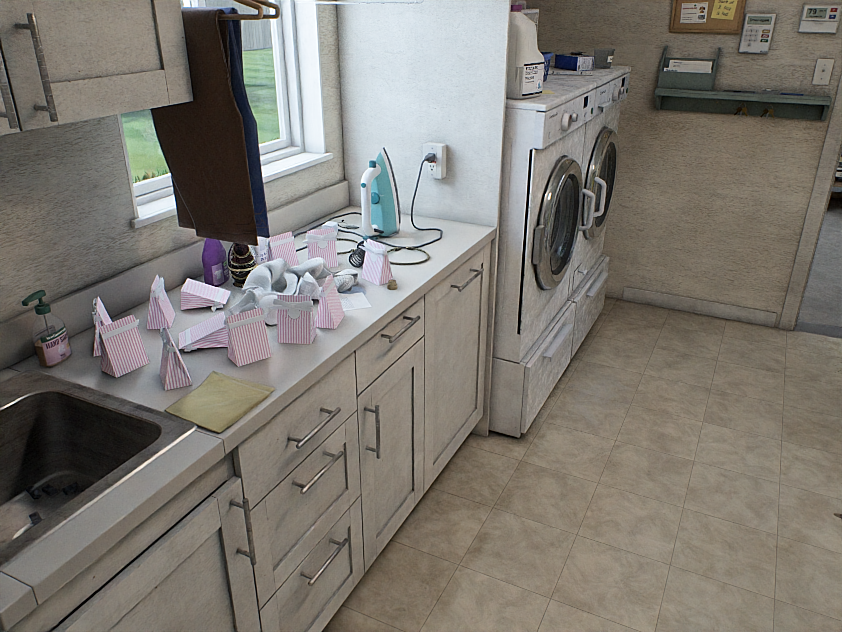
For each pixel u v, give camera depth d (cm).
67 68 124.0
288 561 165.8
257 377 153.0
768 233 366.9
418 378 215.9
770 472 268.3
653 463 273.0
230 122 151.4
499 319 268.0
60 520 111.4
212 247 195.1
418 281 203.3
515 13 231.2
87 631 112.7
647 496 255.3
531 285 265.1
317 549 177.8
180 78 146.5
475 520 243.4
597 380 330.6
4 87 109.6
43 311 153.1
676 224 386.0
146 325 176.4
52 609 107.9
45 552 105.7
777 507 250.3
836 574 221.9
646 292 407.2
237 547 145.8
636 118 374.2
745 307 386.4
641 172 383.7
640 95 369.0
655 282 403.8
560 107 244.1
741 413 305.4
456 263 222.0
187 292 182.7
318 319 174.8
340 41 249.3
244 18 142.1
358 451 188.1
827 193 346.6
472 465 271.4
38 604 101.2
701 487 260.0
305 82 247.3
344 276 194.0
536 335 287.5
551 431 292.4
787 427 295.8
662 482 262.5
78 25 124.4
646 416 302.9
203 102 152.7
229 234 164.2
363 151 262.4
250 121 156.1
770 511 248.3
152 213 187.6
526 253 252.4
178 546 128.7
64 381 150.5
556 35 376.3
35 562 103.9
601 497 254.7
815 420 300.7
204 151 157.9
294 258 210.1
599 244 371.8
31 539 107.6
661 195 383.7
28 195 155.4
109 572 117.2
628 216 396.2
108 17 129.5
